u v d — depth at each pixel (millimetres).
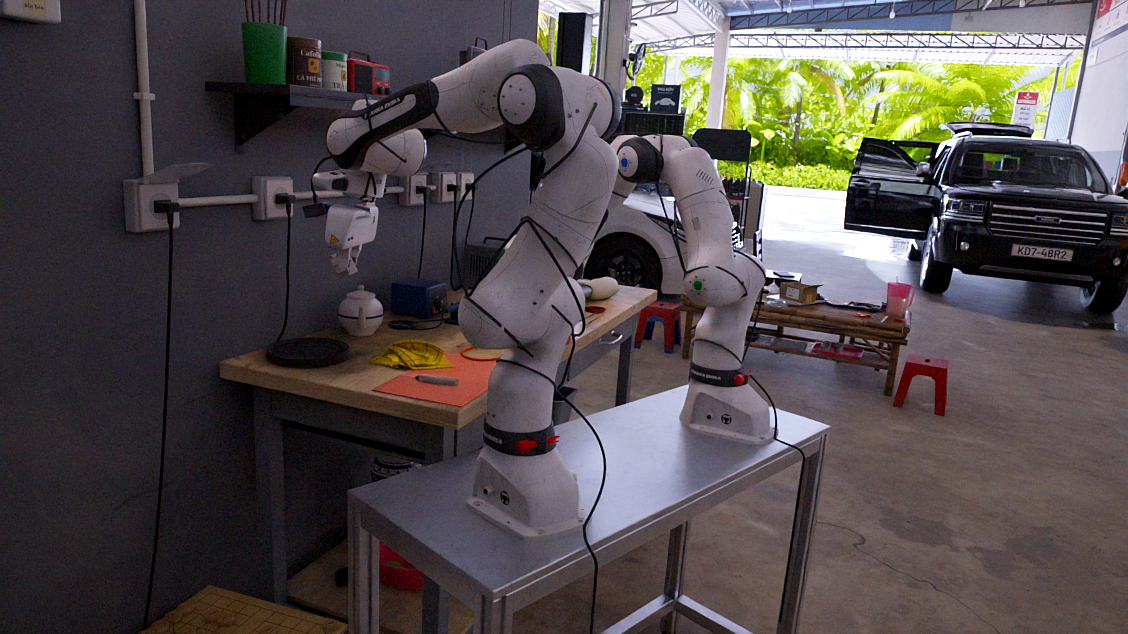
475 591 1053
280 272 1792
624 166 1676
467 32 2440
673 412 1771
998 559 2691
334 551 2027
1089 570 2651
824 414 4119
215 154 1562
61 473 1338
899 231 9123
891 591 2449
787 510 2970
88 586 1420
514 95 1042
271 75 1486
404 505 1245
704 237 1603
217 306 1625
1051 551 2771
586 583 2388
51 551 1339
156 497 1542
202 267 1572
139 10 1333
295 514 1970
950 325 6668
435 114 1193
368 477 2268
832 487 3205
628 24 13687
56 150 1249
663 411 1773
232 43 1561
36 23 1188
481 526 1194
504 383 1212
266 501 1729
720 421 1648
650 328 5441
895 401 4325
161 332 1498
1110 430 4152
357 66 1746
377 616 1338
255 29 1456
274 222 1750
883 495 3158
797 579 1814
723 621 2011
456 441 1569
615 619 2215
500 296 1123
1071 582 2565
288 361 1620
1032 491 3288
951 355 5599
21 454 1265
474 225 2674
